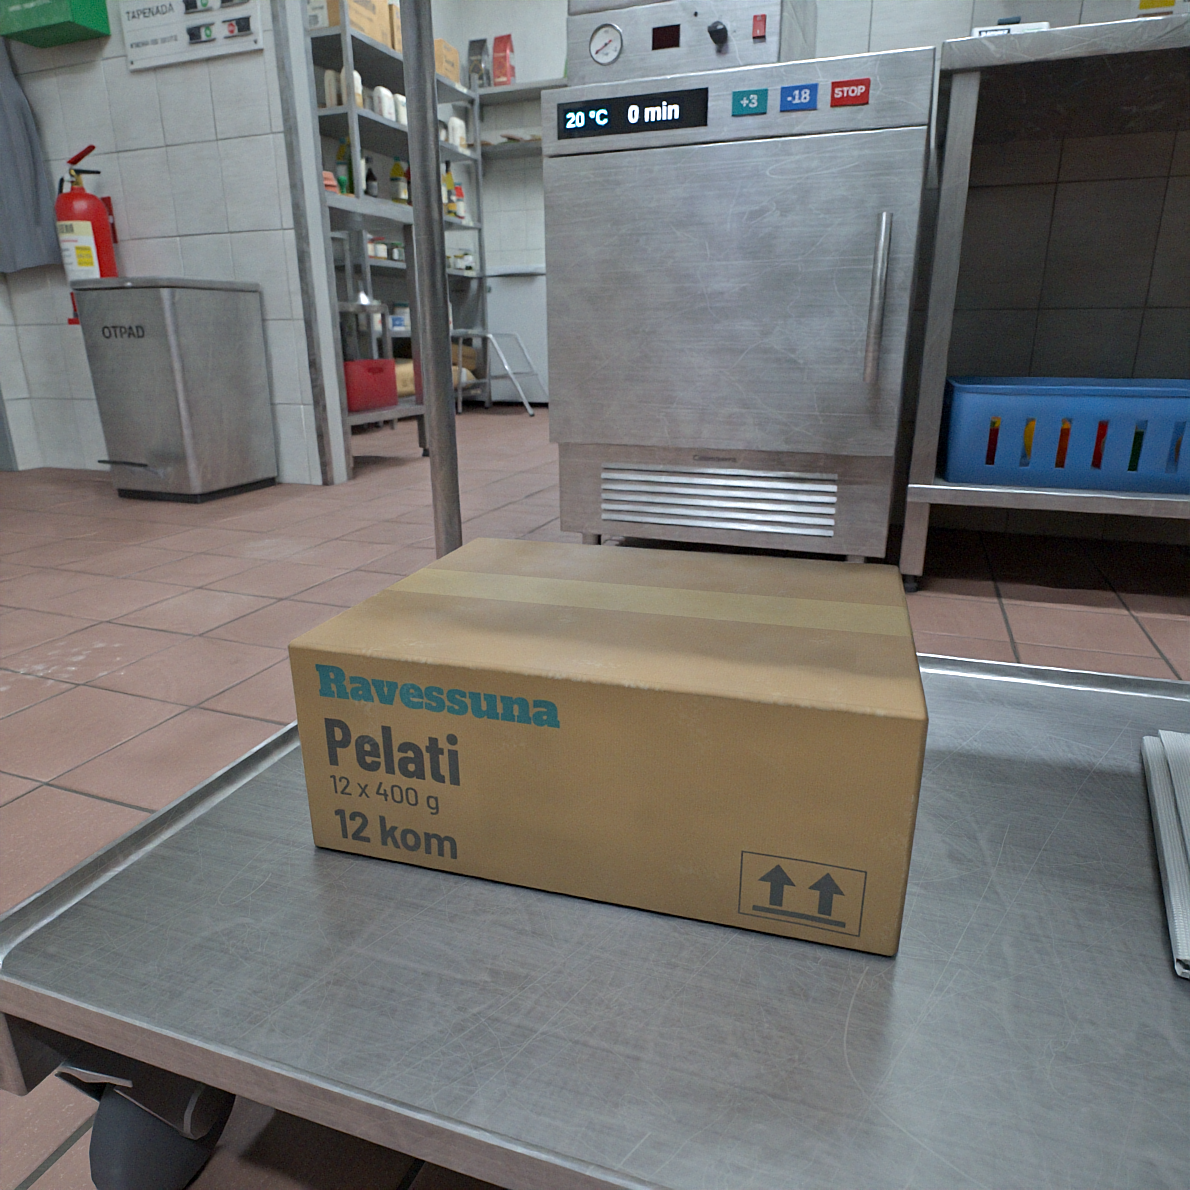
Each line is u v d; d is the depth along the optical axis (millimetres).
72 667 1194
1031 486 1417
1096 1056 305
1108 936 366
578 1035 317
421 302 689
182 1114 438
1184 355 1720
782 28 1292
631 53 1372
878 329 1235
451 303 5250
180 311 2191
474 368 5183
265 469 2555
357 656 387
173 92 2395
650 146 1331
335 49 3892
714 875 367
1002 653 1221
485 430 4077
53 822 812
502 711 374
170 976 347
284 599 1500
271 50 2248
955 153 1280
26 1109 508
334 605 1465
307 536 1965
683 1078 298
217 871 416
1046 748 532
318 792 420
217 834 447
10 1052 360
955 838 438
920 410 1406
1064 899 390
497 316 5165
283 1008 330
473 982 343
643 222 1367
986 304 1822
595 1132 278
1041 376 1825
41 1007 327
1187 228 1656
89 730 1003
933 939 366
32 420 2987
